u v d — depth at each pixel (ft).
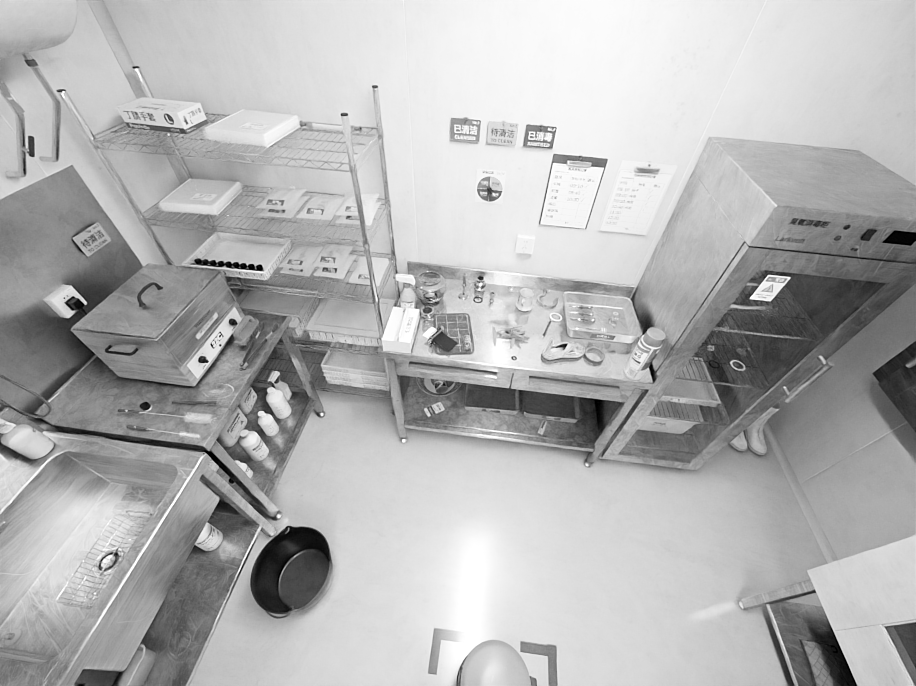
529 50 4.278
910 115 4.286
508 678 4.185
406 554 6.117
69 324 4.543
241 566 5.353
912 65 3.973
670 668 5.277
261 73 4.759
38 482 4.035
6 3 2.694
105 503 4.698
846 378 6.470
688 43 4.068
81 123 4.154
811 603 5.889
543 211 5.617
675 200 5.314
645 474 7.245
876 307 3.994
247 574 5.823
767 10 3.807
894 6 3.673
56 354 4.439
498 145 5.061
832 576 4.252
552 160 5.081
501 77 4.498
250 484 5.425
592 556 6.220
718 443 6.245
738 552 6.358
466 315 6.008
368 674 5.094
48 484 4.136
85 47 4.362
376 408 7.989
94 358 4.773
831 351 4.512
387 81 4.666
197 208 5.049
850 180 3.841
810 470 6.947
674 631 5.571
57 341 4.434
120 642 3.566
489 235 6.070
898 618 3.567
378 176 5.569
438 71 4.528
